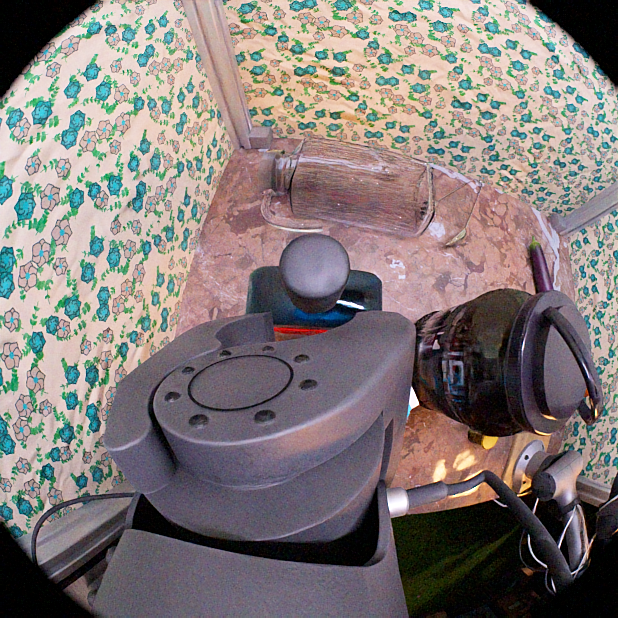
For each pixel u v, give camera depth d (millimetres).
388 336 70
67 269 140
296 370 55
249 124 379
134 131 167
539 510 719
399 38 166
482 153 336
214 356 65
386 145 405
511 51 98
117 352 228
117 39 58
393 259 383
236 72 251
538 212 409
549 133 198
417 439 336
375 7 119
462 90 220
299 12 143
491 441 291
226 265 383
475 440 310
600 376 248
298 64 246
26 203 74
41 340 114
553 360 105
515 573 688
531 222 402
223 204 403
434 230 393
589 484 146
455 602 733
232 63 229
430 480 321
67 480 111
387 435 71
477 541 931
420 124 327
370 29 162
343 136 405
